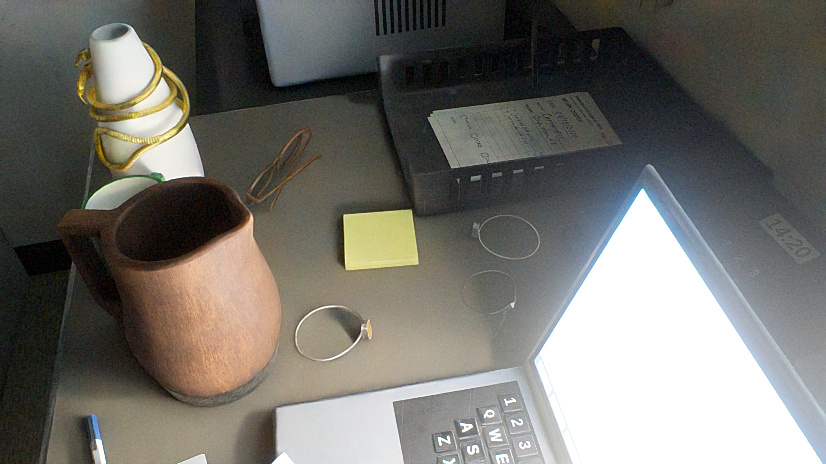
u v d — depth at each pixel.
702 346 0.410
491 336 0.659
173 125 0.748
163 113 0.734
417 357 0.643
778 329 0.632
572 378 0.537
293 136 0.834
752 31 0.736
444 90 0.963
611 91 0.951
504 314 0.678
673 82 0.903
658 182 0.464
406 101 0.946
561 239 0.751
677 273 0.436
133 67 0.696
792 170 0.715
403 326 0.670
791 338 0.647
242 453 0.577
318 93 1.031
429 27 1.021
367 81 1.051
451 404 0.588
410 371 0.632
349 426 0.575
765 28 0.716
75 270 0.739
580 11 1.133
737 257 0.648
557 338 0.563
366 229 0.756
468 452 0.553
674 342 0.433
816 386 0.561
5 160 1.532
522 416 0.576
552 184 0.812
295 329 0.671
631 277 0.480
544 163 0.760
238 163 0.864
